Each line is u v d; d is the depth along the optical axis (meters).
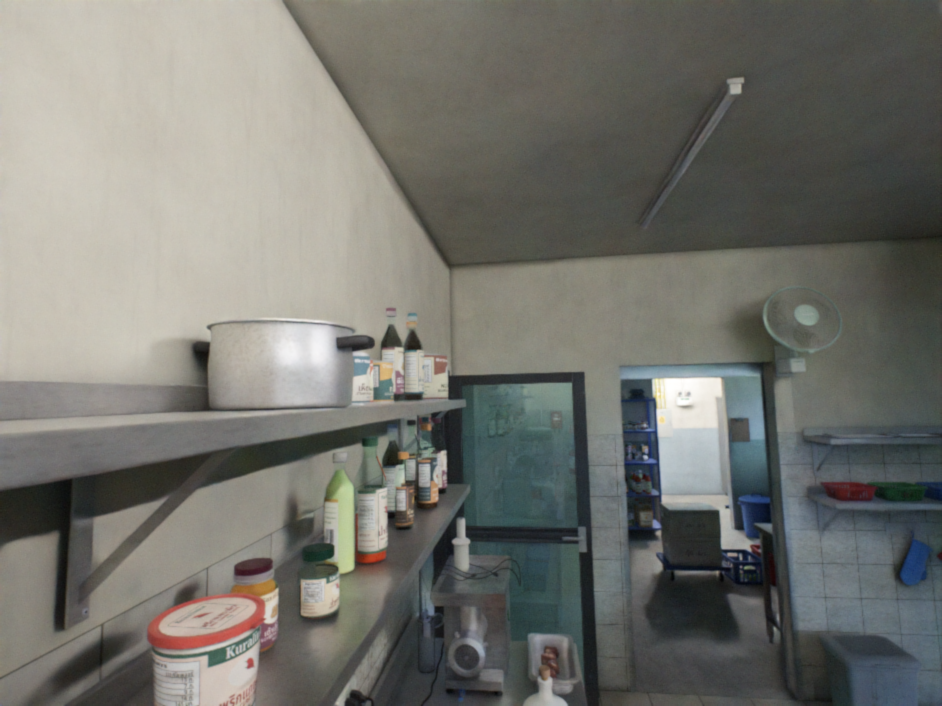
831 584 2.960
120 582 0.638
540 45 1.293
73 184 0.591
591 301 3.289
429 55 1.321
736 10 1.190
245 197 0.955
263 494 0.982
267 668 0.680
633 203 2.391
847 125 1.724
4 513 0.502
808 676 2.934
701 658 3.407
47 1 0.567
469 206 2.380
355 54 1.311
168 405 0.699
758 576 4.685
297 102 1.190
